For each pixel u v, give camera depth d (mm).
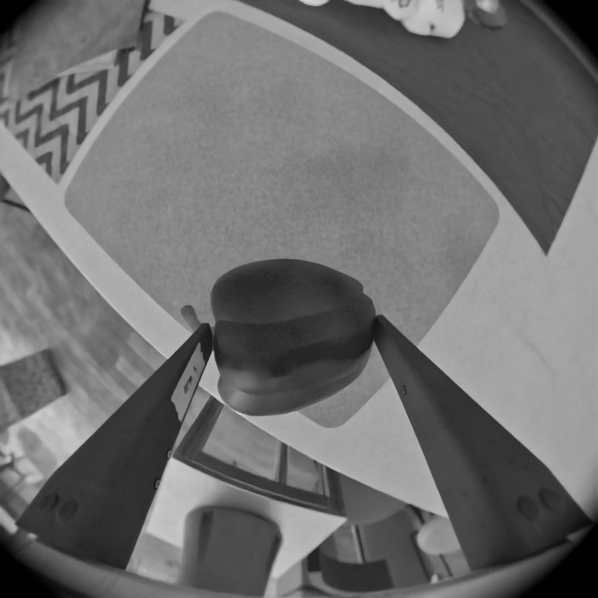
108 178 170
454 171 162
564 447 196
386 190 166
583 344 179
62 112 165
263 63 155
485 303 177
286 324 87
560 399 187
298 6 148
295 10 149
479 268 174
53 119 166
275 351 81
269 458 1388
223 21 149
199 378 90
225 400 105
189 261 177
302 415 193
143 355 1329
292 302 90
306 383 86
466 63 149
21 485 1656
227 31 151
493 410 190
